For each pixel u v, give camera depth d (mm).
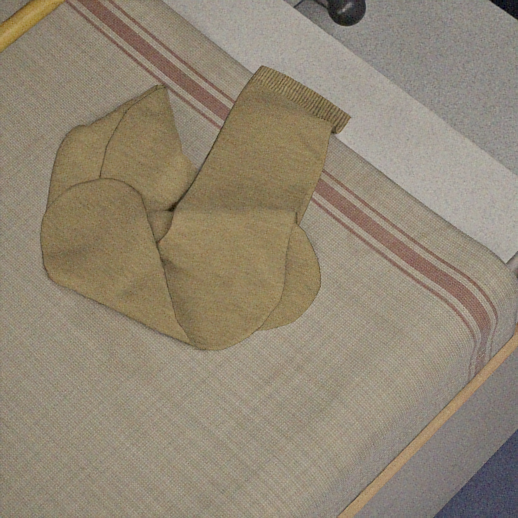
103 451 914
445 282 948
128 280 963
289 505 889
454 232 970
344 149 1013
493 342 1002
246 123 1024
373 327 938
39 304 970
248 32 1072
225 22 1078
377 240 974
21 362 949
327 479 901
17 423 928
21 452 917
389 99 1033
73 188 1008
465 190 991
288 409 916
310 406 915
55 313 966
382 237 975
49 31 1078
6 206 1010
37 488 904
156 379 936
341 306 950
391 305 945
